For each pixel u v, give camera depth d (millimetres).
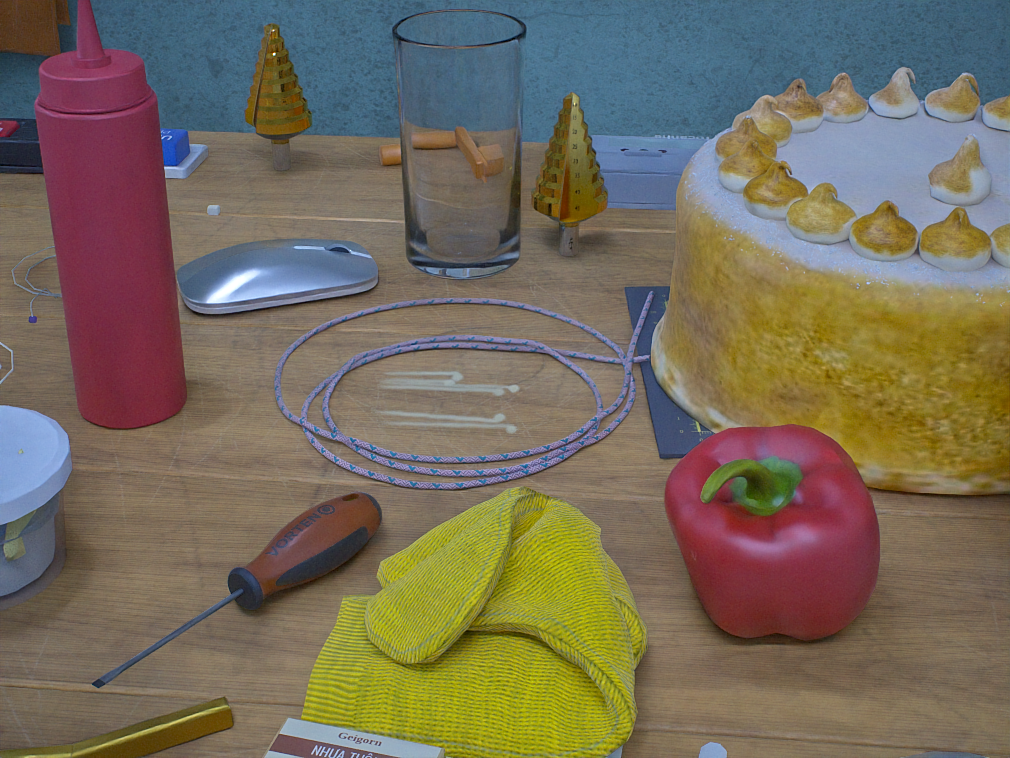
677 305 763
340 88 2250
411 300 871
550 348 808
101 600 629
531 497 591
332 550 630
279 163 1042
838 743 557
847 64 2156
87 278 710
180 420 755
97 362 730
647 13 2151
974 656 596
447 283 890
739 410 725
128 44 2252
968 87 807
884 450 687
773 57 2162
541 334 834
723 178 733
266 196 1007
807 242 685
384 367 802
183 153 1049
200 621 617
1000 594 630
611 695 537
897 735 557
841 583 568
